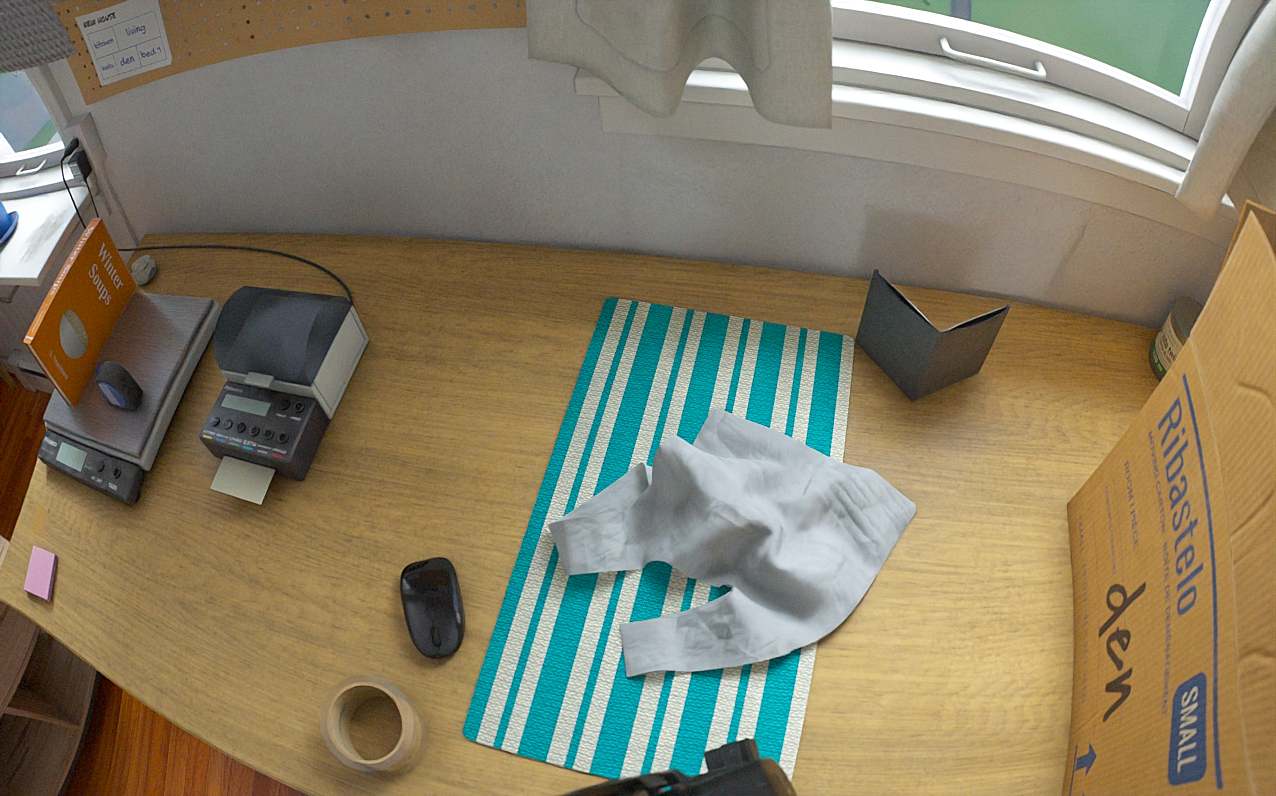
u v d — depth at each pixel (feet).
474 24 2.346
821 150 2.635
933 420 2.714
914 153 2.553
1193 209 1.899
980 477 2.568
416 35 2.503
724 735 2.111
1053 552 2.376
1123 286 2.848
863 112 2.378
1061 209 2.622
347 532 2.541
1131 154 2.250
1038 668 2.140
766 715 2.140
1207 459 1.485
